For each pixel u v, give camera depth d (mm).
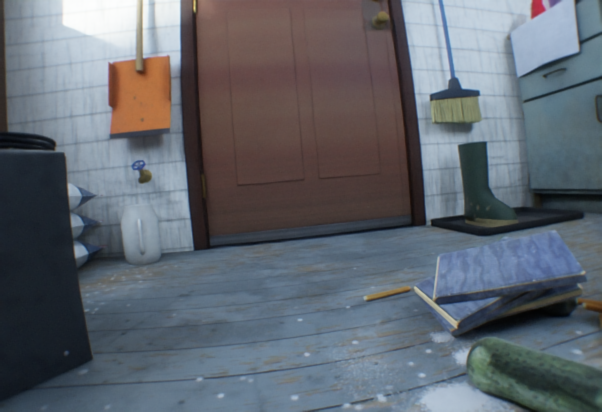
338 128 1285
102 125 1151
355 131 1295
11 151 319
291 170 1260
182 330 485
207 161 1216
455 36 1362
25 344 315
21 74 1095
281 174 1255
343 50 1284
